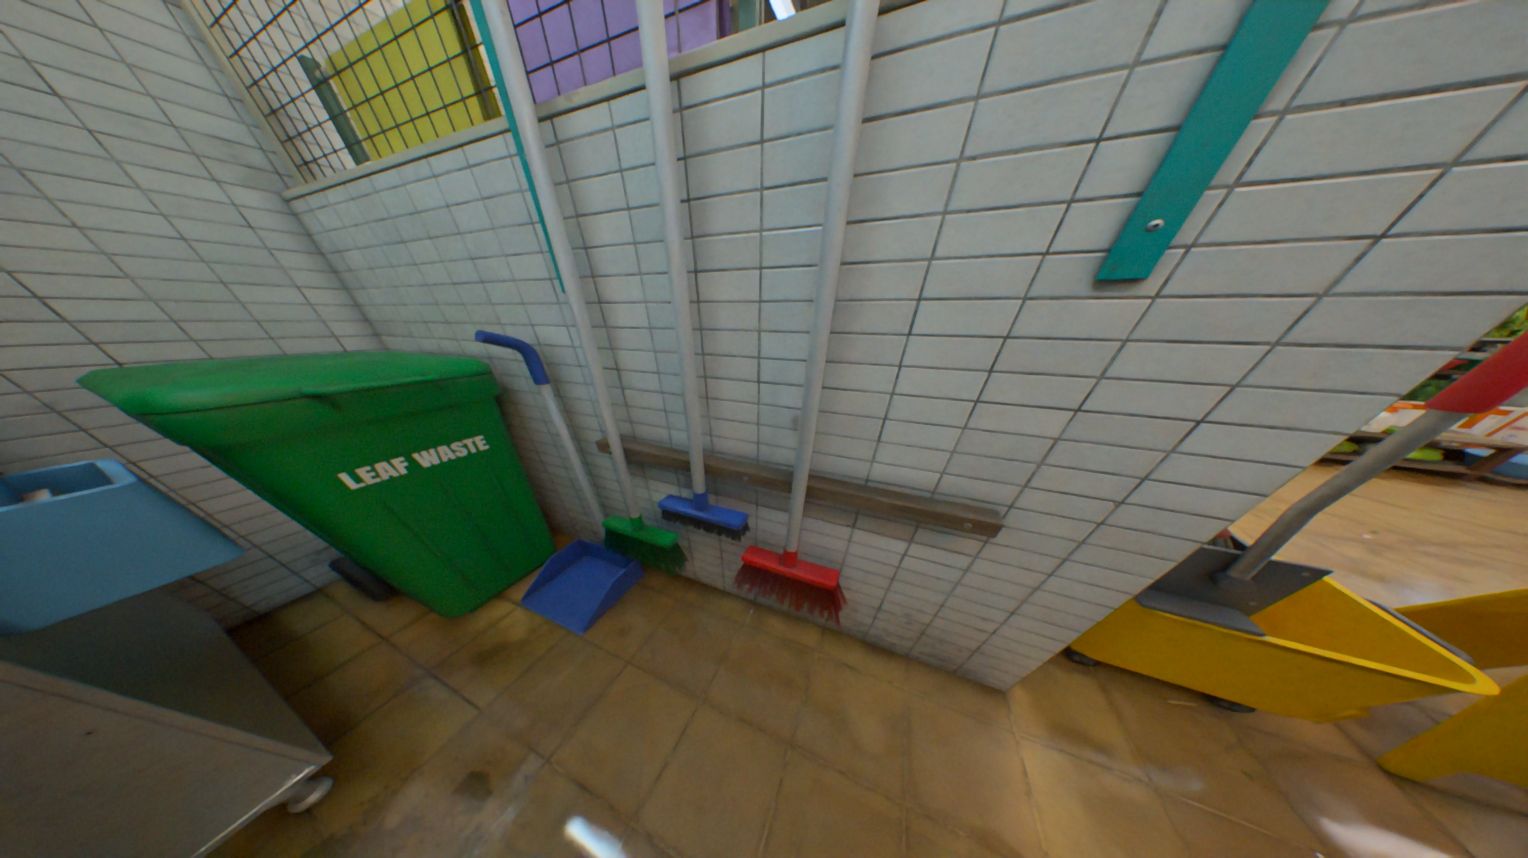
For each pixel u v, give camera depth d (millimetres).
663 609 864
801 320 420
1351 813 516
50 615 305
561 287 537
